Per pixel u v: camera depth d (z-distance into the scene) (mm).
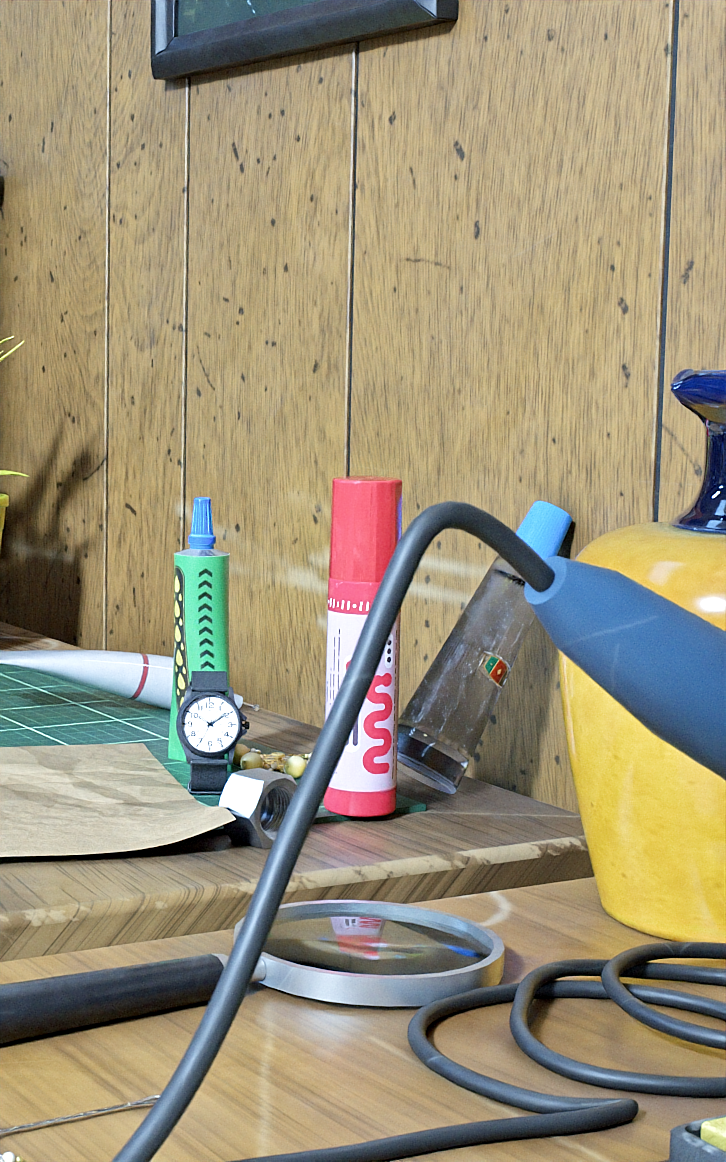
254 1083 524
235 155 1147
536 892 701
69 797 862
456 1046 552
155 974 573
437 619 996
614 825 650
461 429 971
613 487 877
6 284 1436
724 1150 433
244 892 747
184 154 1199
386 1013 578
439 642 995
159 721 1032
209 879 752
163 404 1237
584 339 889
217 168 1165
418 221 994
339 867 769
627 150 859
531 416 924
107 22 1279
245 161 1137
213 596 909
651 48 843
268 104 1113
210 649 911
